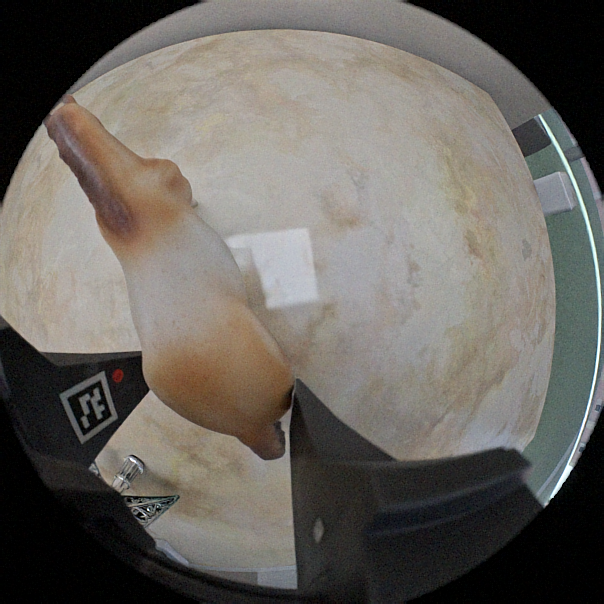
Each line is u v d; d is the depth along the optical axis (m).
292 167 0.191
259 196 0.187
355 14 0.156
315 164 0.194
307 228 0.194
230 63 0.174
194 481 0.180
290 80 0.188
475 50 0.156
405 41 0.210
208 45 0.164
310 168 0.194
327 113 0.195
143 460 0.170
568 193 0.372
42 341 0.145
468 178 0.228
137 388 0.074
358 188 0.201
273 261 0.191
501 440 0.259
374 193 0.204
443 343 0.220
